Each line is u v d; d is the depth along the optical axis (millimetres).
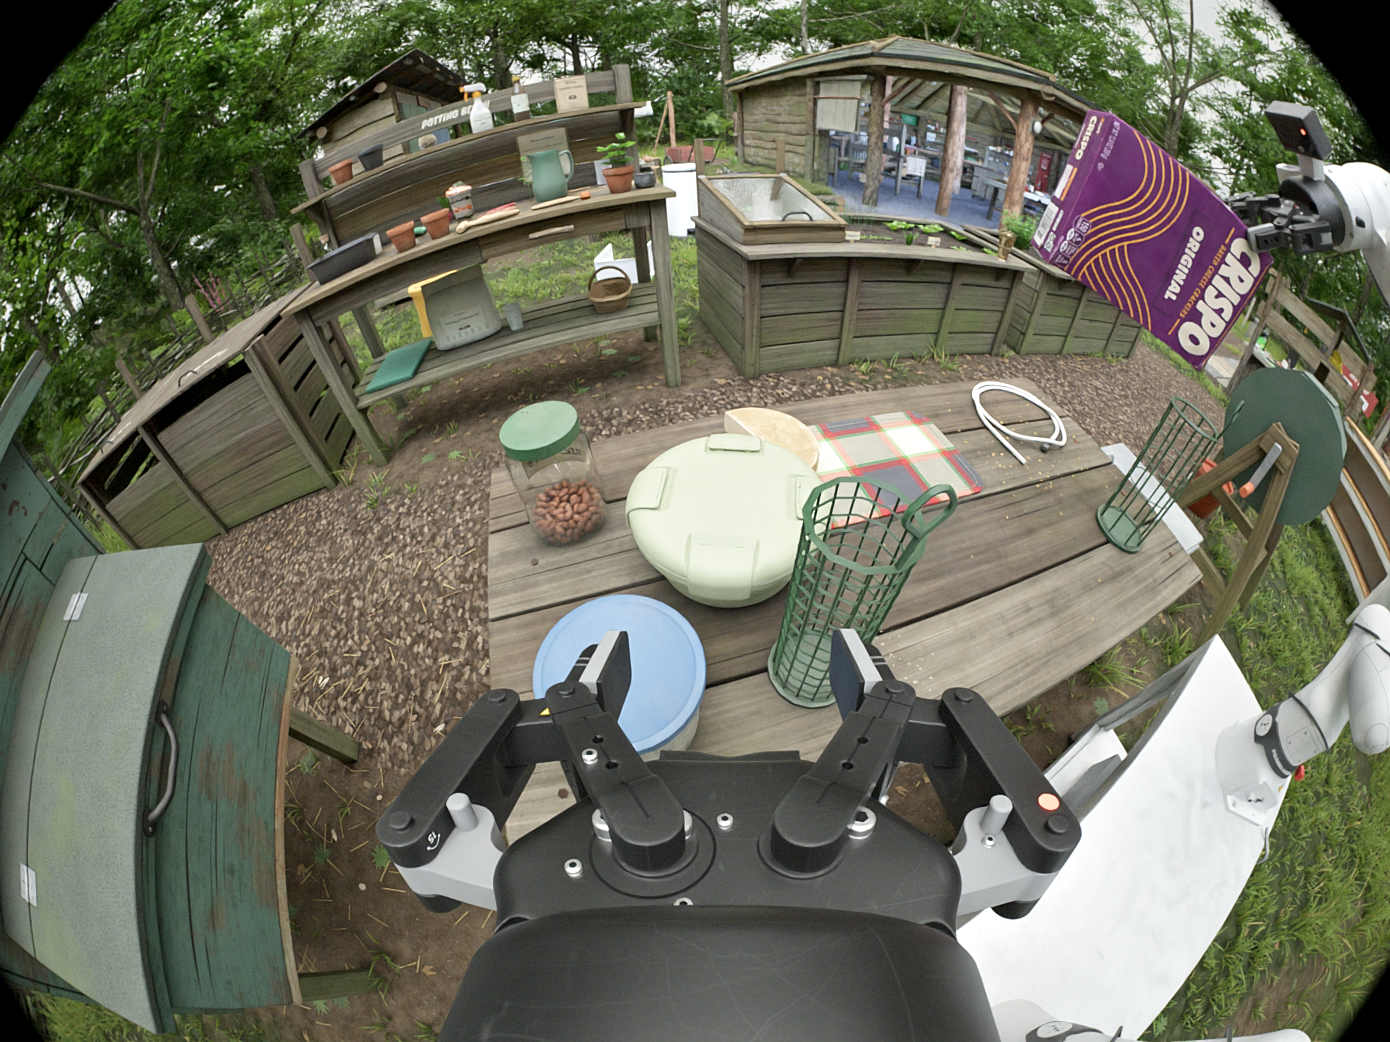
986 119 6575
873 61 3000
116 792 171
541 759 117
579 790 100
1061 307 1942
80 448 1491
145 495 1260
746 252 1470
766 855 68
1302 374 418
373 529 1561
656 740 261
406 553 1473
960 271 1689
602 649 146
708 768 92
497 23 8694
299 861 822
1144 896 306
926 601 419
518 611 440
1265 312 1358
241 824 341
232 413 1280
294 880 783
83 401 2872
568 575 461
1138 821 374
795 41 16572
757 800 82
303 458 1599
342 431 1873
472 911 808
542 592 450
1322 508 431
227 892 263
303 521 1639
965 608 410
